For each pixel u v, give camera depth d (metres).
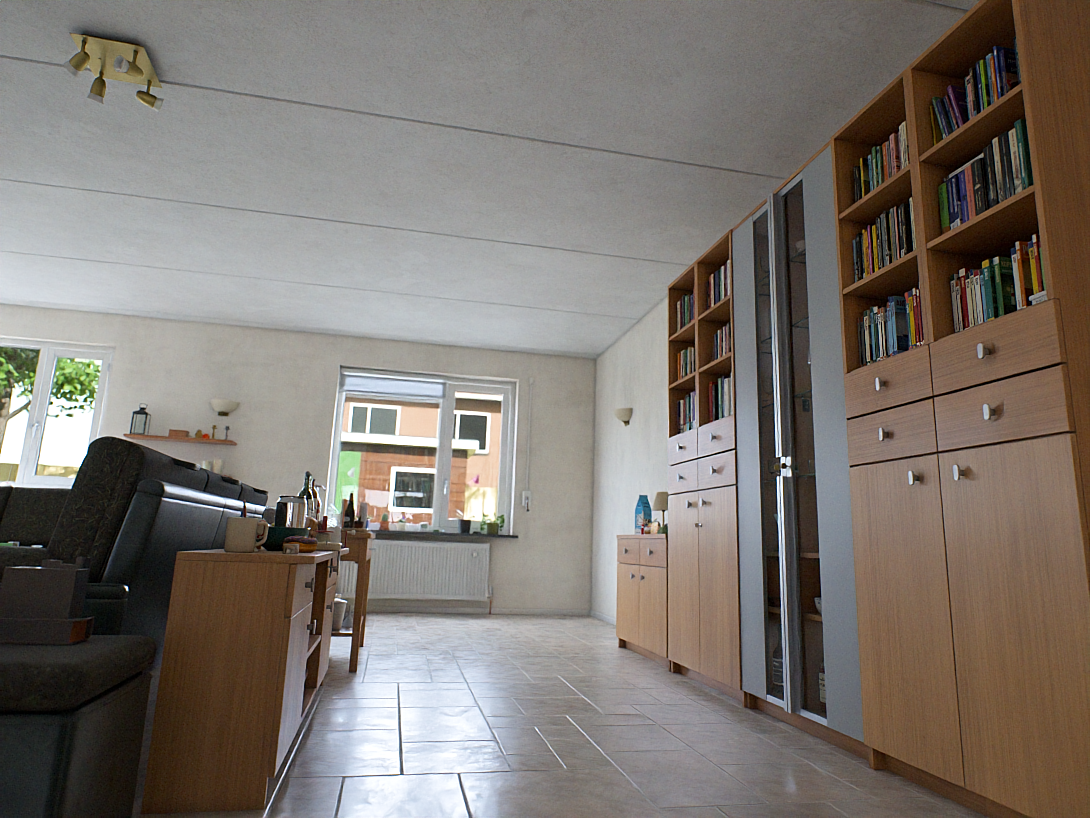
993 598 1.788
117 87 3.087
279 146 3.509
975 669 1.825
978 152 2.117
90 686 1.216
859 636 2.281
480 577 6.488
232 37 2.749
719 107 3.071
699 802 1.855
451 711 2.744
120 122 3.352
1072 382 1.647
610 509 6.392
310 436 6.511
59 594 1.389
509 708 2.829
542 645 4.623
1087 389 1.652
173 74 2.985
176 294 5.764
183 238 4.655
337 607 3.590
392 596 6.287
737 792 1.942
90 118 3.329
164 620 2.075
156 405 6.278
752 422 3.099
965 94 2.150
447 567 6.442
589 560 6.849
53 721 1.153
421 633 4.993
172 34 2.745
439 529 6.726
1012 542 1.746
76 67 2.743
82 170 3.817
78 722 1.183
